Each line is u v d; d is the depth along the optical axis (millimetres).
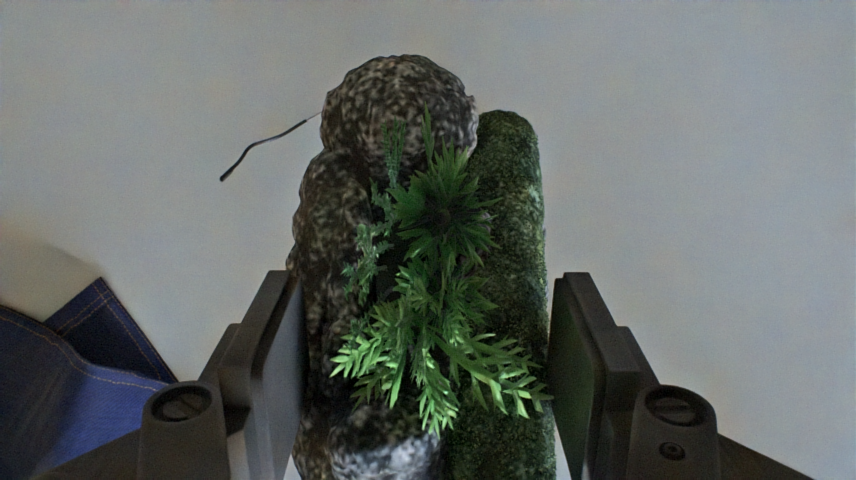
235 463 103
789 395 362
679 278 372
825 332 363
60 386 365
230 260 391
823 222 369
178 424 95
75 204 401
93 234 398
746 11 382
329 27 399
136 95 404
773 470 93
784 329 365
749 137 376
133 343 388
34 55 412
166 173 398
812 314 365
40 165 405
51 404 366
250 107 398
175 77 403
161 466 87
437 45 394
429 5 396
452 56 392
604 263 375
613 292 373
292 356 130
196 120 400
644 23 386
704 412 99
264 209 392
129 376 370
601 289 374
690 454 89
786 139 374
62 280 397
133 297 393
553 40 389
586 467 113
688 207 375
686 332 369
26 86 410
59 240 399
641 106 382
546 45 389
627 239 376
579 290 129
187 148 399
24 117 408
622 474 102
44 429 364
